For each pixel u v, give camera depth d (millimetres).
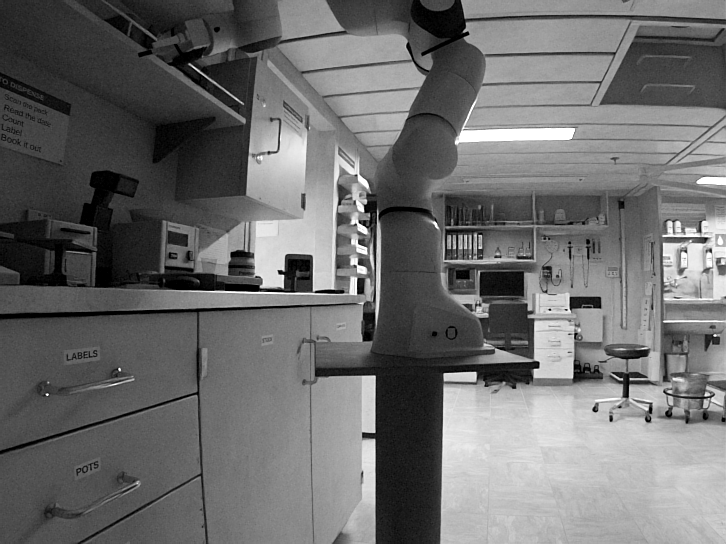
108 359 507
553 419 3100
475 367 627
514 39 1872
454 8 753
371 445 2564
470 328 751
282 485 977
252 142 1291
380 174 794
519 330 4226
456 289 5039
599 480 1978
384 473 724
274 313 965
